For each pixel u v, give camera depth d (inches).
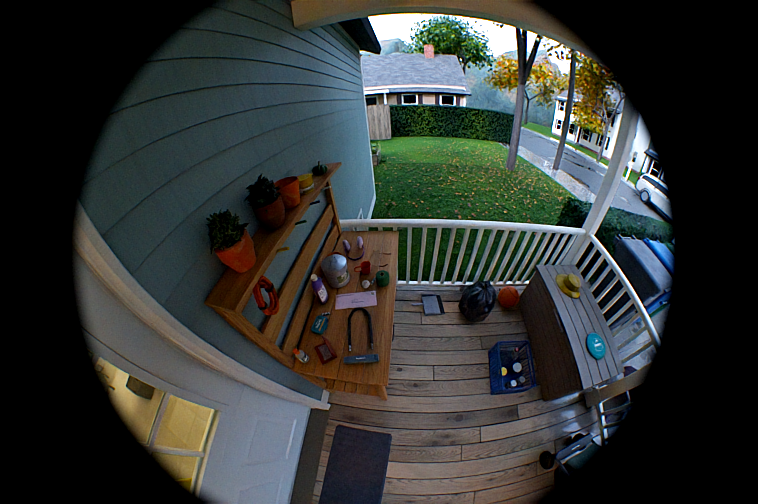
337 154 63.72
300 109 36.55
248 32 15.05
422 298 81.24
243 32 14.21
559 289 49.58
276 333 30.36
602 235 53.71
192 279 16.75
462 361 59.22
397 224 61.46
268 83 24.40
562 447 25.78
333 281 45.71
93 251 5.26
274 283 33.27
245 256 19.50
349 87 70.16
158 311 11.14
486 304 61.47
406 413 49.11
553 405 38.17
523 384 47.62
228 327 21.76
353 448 41.57
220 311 18.76
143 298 9.73
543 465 23.61
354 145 84.53
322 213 54.02
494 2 14.81
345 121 69.91
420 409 49.48
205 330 17.78
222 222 17.65
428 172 190.76
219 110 16.79
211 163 18.12
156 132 9.74
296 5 20.02
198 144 15.43
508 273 70.74
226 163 20.49
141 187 9.75
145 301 9.90
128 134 6.92
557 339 42.53
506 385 47.82
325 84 46.52
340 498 28.82
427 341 67.03
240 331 22.47
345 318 41.09
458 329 68.67
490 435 38.41
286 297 34.20
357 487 31.75
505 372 49.24
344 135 69.86
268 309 25.48
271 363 30.29
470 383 52.91
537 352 51.46
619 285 39.00
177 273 14.62
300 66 31.85
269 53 21.57
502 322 67.29
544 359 46.56
